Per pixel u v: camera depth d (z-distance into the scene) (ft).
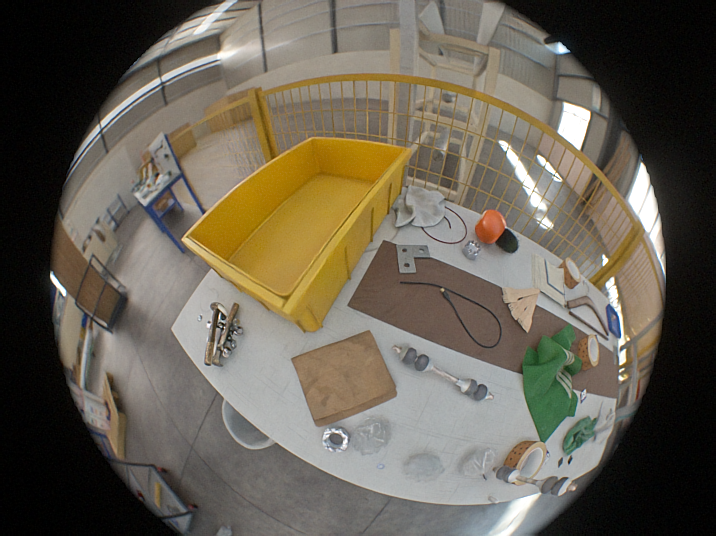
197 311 1.377
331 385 1.086
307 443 0.887
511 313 1.251
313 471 2.328
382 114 15.065
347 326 1.313
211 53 13.565
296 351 1.221
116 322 3.635
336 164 2.209
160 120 16.846
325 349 1.175
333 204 2.011
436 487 0.658
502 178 7.814
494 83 1.931
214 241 1.410
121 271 5.377
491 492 0.509
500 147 11.815
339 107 18.810
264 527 1.182
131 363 2.903
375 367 1.100
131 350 3.163
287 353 1.212
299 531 1.301
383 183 1.281
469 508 1.412
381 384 1.047
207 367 1.116
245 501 1.605
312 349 1.229
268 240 1.762
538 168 10.590
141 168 7.448
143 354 3.207
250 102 1.875
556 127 10.380
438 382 1.075
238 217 1.574
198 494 1.237
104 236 4.525
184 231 6.184
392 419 0.970
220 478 1.838
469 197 6.435
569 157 9.450
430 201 1.915
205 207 6.092
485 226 1.480
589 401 0.587
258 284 0.881
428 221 1.792
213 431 2.528
